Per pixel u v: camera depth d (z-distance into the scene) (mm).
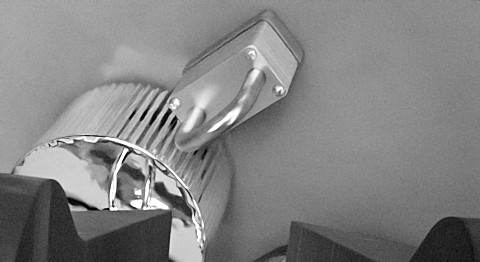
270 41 338
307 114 372
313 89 366
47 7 380
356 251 103
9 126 414
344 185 383
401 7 340
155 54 377
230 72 331
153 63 379
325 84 363
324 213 392
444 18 337
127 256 112
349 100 364
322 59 358
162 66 379
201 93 339
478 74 344
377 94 359
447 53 343
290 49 348
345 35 351
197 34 368
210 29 365
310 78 364
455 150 362
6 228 70
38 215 73
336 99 365
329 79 362
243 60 328
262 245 408
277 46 342
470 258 69
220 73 333
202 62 357
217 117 308
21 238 70
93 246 93
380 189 379
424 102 355
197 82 337
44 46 389
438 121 358
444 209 375
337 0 345
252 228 405
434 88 352
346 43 353
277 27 347
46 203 75
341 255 109
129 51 380
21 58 395
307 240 128
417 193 375
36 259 74
